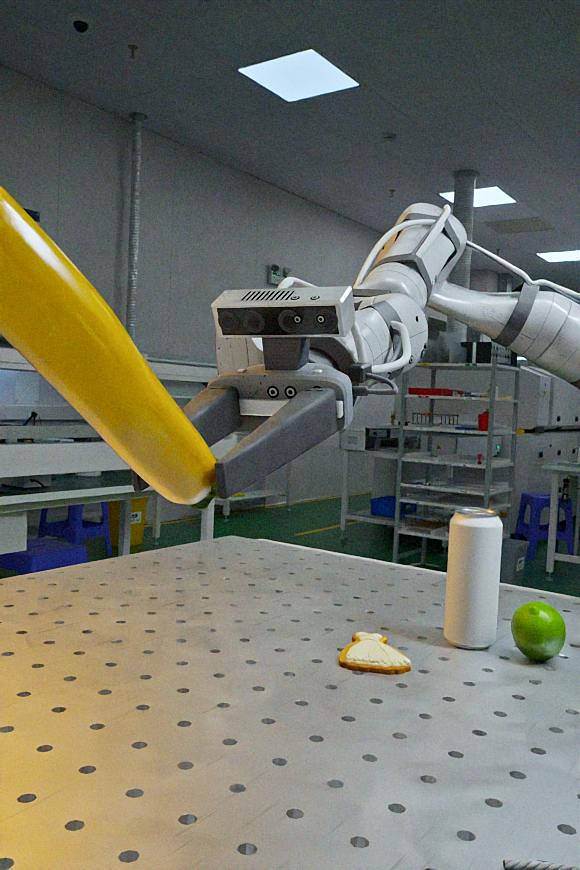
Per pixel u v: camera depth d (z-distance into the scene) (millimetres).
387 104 5219
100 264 5643
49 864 435
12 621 883
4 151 4929
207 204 6568
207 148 6324
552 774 571
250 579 1141
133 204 5649
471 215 6645
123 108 5518
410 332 645
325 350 558
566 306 925
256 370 489
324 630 904
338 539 5910
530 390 6222
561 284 12210
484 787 547
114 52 4615
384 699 701
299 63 4647
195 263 6492
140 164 5660
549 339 923
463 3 3872
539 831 493
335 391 458
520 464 6007
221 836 471
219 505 6971
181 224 6320
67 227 5376
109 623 892
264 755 580
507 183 6909
